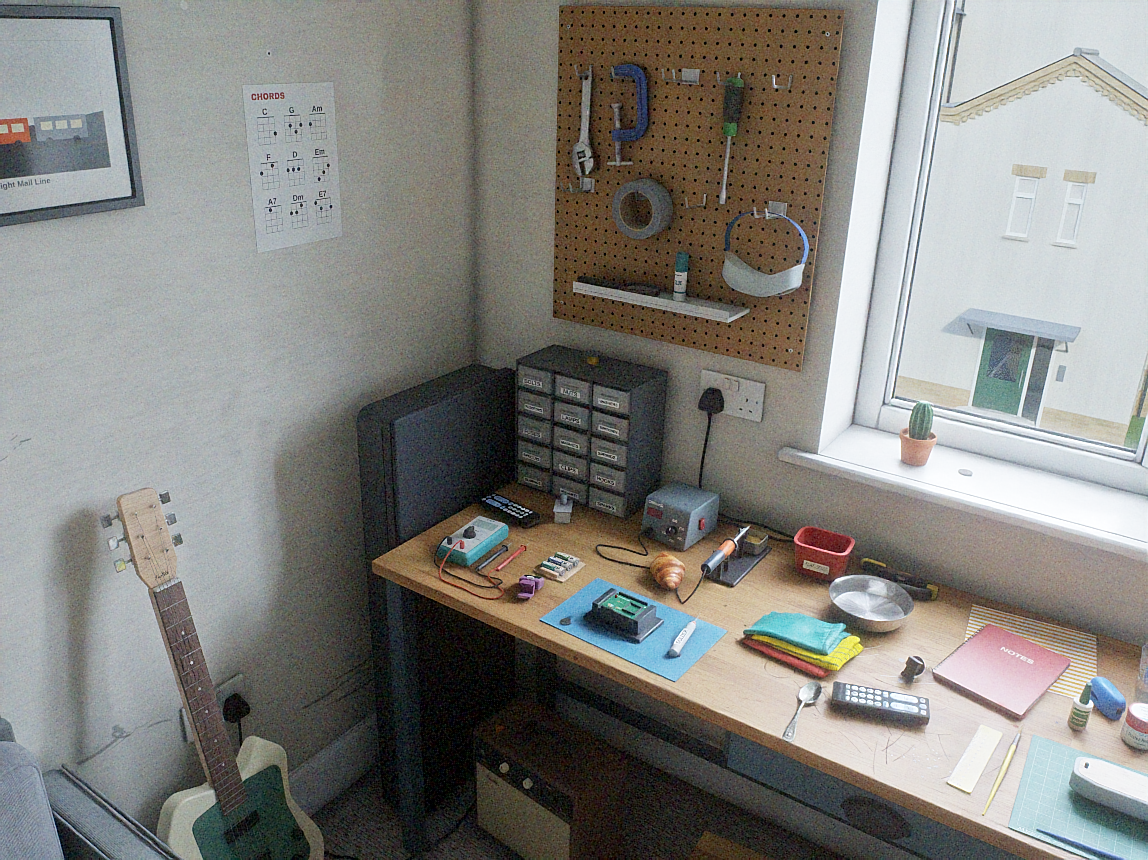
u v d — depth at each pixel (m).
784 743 1.390
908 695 1.459
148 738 1.788
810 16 1.623
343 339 1.968
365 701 2.317
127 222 1.508
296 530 1.986
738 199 1.805
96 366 1.523
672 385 2.049
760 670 1.545
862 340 1.971
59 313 1.450
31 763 1.350
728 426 2.000
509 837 2.115
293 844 1.818
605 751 2.039
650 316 1.999
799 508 1.962
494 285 2.249
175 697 1.821
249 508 1.865
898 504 1.833
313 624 2.098
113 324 1.530
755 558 1.865
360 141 1.874
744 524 2.012
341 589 2.148
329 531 2.070
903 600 1.701
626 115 1.885
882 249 1.902
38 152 1.349
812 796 1.402
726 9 1.703
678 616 1.681
